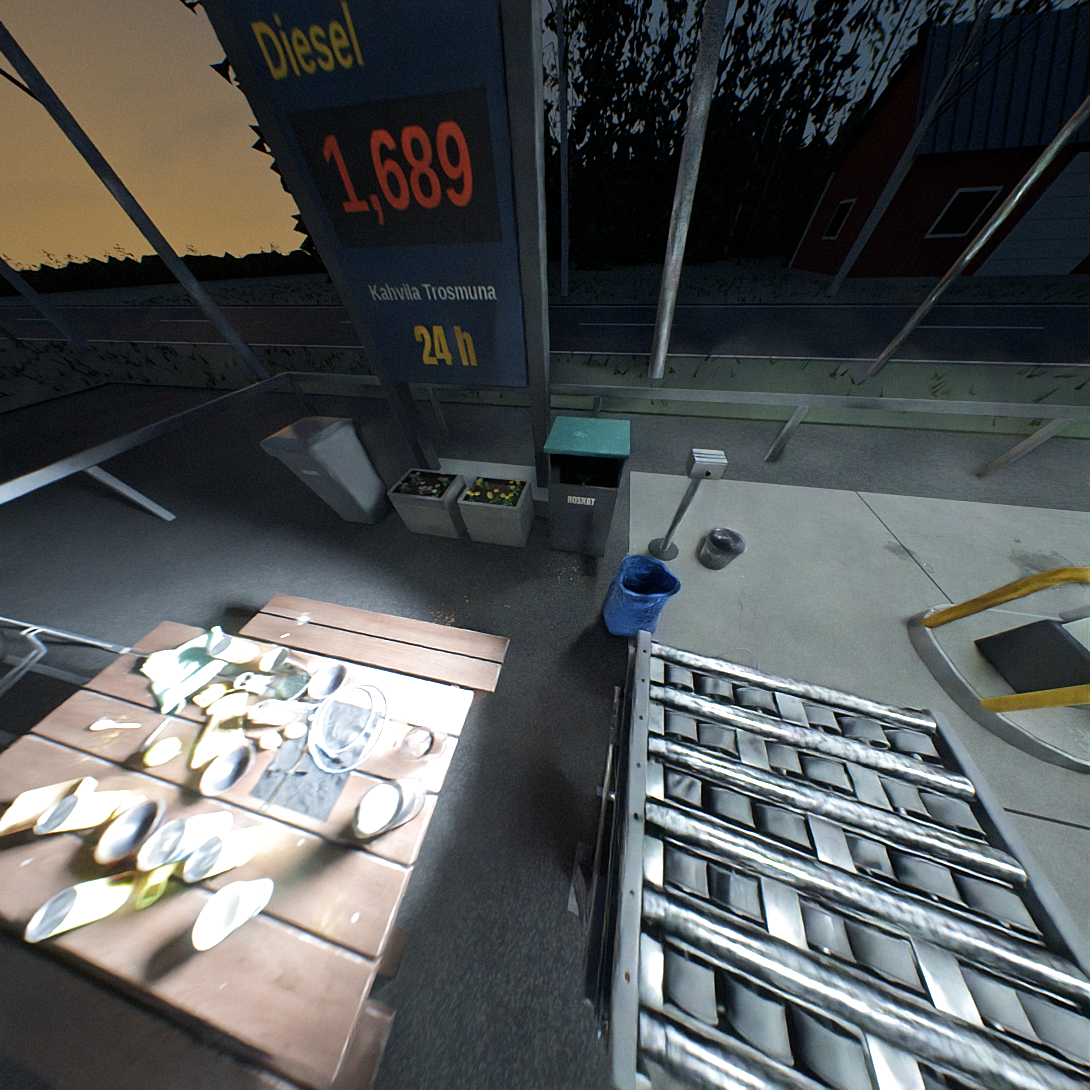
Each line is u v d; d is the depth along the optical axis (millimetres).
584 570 2161
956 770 772
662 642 1762
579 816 1243
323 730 886
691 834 671
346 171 1262
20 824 752
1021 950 554
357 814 613
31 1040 699
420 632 1404
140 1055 682
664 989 549
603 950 638
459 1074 865
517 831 1217
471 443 3576
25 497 3036
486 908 1079
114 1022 712
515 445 3510
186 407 4687
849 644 1721
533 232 1305
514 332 1617
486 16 929
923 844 659
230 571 2253
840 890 608
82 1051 687
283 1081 659
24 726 1544
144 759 849
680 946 616
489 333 1647
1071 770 1300
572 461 2056
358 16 974
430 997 954
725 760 778
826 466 3014
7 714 1587
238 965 599
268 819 757
